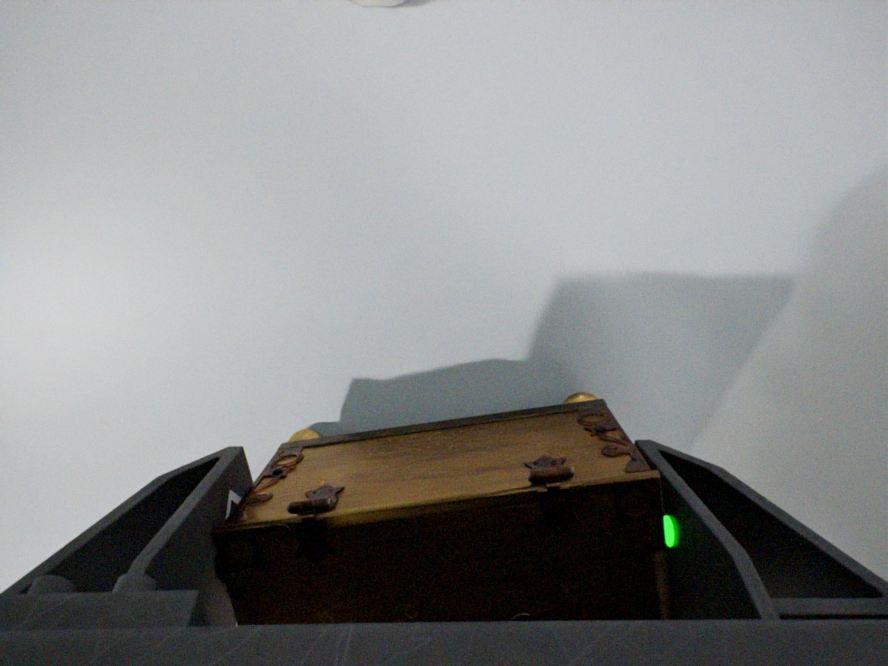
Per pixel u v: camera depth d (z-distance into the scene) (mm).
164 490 105
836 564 90
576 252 131
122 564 103
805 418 137
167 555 86
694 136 125
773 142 125
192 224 134
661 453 113
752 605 75
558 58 123
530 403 140
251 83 127
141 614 55
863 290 130
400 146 128
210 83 127
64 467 149
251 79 127
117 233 135
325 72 126
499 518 98
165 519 108
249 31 125
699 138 125
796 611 84
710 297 132
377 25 123
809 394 136
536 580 100
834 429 138
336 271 135
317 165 130
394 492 105
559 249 132
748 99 123
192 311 139
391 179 130
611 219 130
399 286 135
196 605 56
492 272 133
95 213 135
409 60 124
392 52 124
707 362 136
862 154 124
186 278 137
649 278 132
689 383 137
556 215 130
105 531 98
